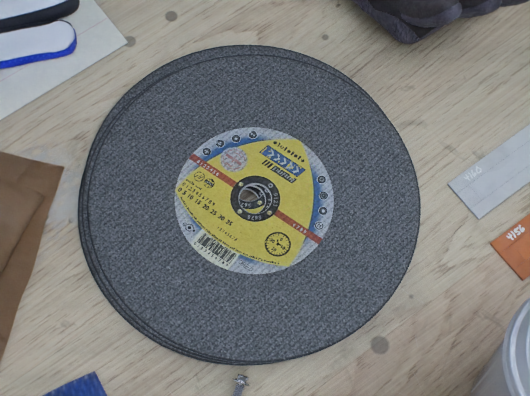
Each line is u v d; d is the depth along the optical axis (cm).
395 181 63.7
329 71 67.1
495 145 66.5
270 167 63.7
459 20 70.1
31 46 66.0
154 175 63.1
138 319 59.8
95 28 68.4
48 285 61.5
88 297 61.3
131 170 63.2
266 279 60.8
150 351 60.2
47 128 65.5
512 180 65.4
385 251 61.9
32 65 67.1
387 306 61.9
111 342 60.3
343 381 60.0
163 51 68.1
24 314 60.7
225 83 65.9
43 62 67.3
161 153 63.7
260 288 60.6
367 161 64.2
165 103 65.1
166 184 62.9
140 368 59.8
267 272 61.0
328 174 63.7
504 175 65.5
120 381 59.4
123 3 69.4
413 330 61.4
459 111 67.4
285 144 64.3
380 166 64.1
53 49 66.2
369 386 60.0
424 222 64.2
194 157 63.7
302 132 64.7
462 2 61.5
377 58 68.7
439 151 66.2
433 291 62.4
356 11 70.0
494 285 62.8
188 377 59.7
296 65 66.6
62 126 65.6
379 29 69.5
